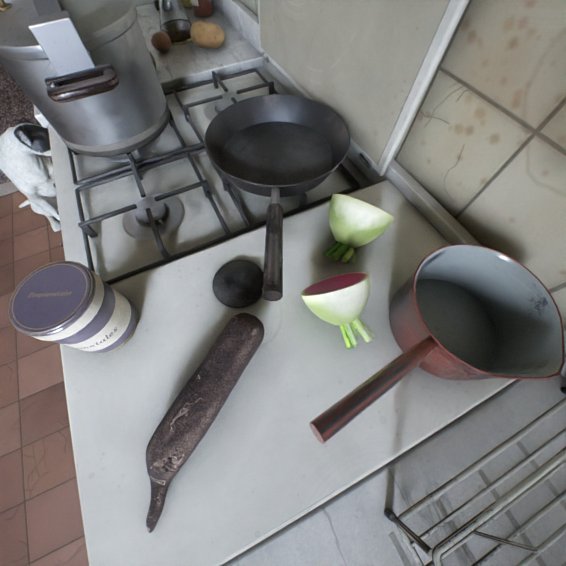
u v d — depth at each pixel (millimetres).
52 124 442
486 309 338
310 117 499
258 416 290
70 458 1020
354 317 296
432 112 358
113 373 312
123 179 508
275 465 269
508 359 288
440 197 401
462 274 335
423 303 344
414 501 266
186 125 582
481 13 265
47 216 1544
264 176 451
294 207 471
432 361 277
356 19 368
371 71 381
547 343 253
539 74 245
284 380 307
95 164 529
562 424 294
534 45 240
